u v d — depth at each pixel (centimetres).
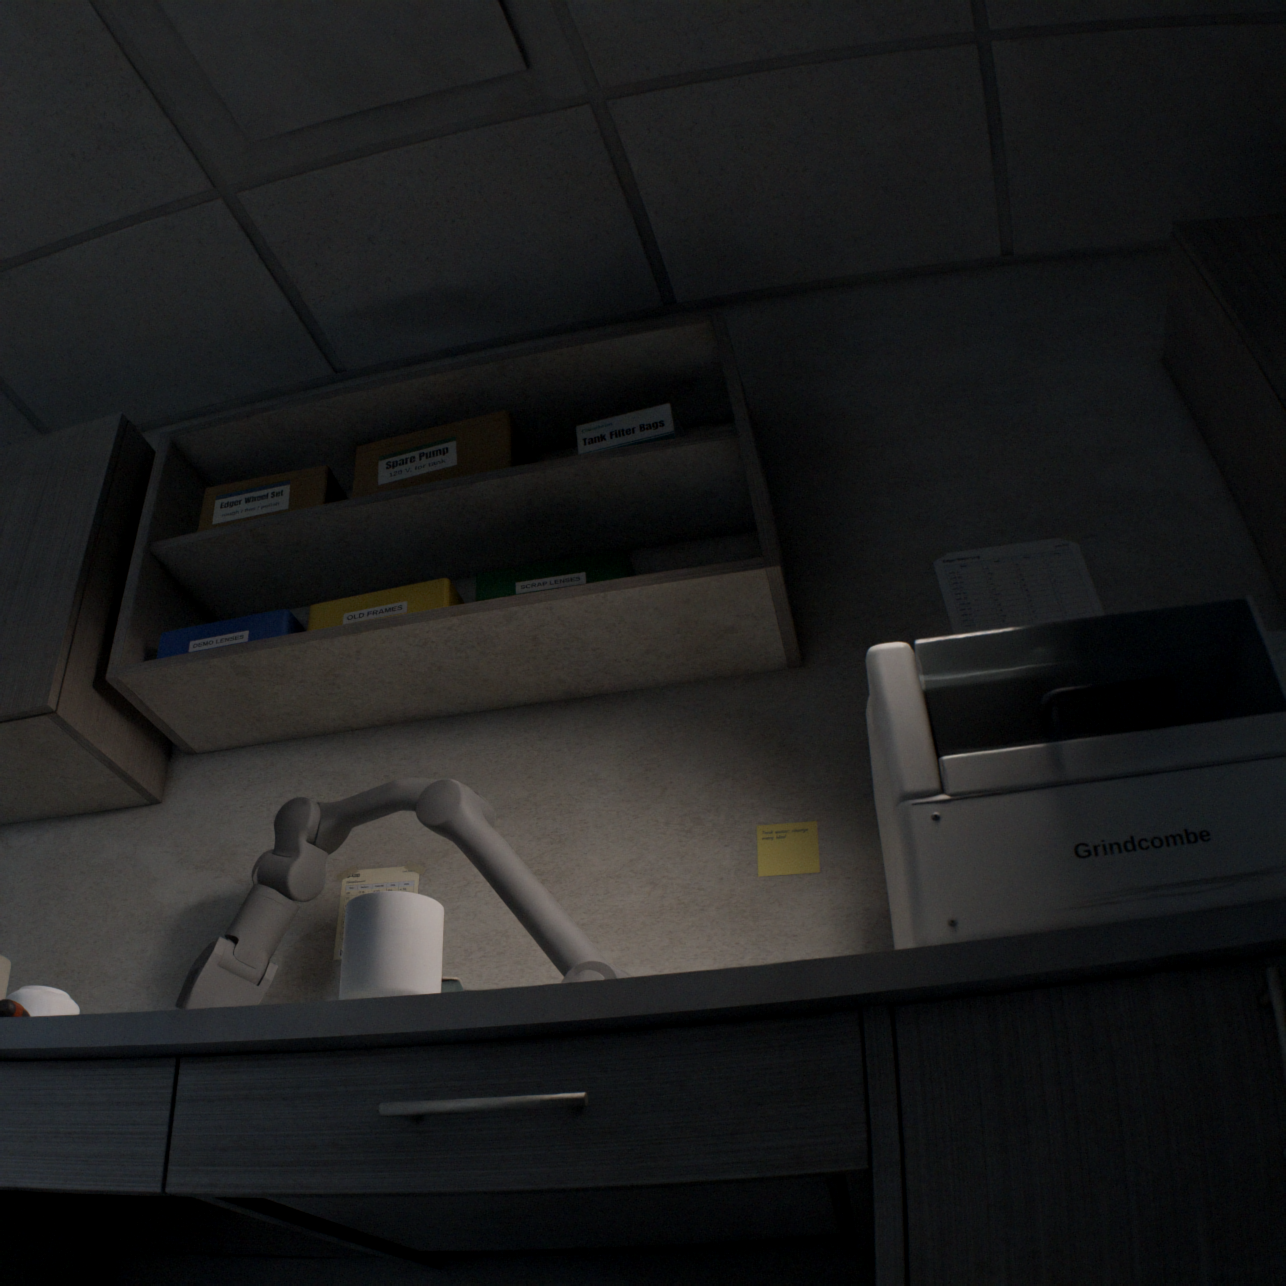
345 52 164.0
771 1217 102.8
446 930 165.7
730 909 151.9
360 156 183.2
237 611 204.3
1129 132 154.5
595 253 197.6
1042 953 73.9
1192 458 154.3
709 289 202.0
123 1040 97.8
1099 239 176.0
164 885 186.8
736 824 157.1
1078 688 83.2
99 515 189.0
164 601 193.5
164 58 166.7
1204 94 143.7
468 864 169.3
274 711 184.0
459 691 176.1
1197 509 150.5
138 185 189.8
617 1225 107.4
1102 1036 72.2
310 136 181.2
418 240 198.4
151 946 182.3
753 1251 130.1
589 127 173.5
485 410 192.1
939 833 85.8
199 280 209.3
